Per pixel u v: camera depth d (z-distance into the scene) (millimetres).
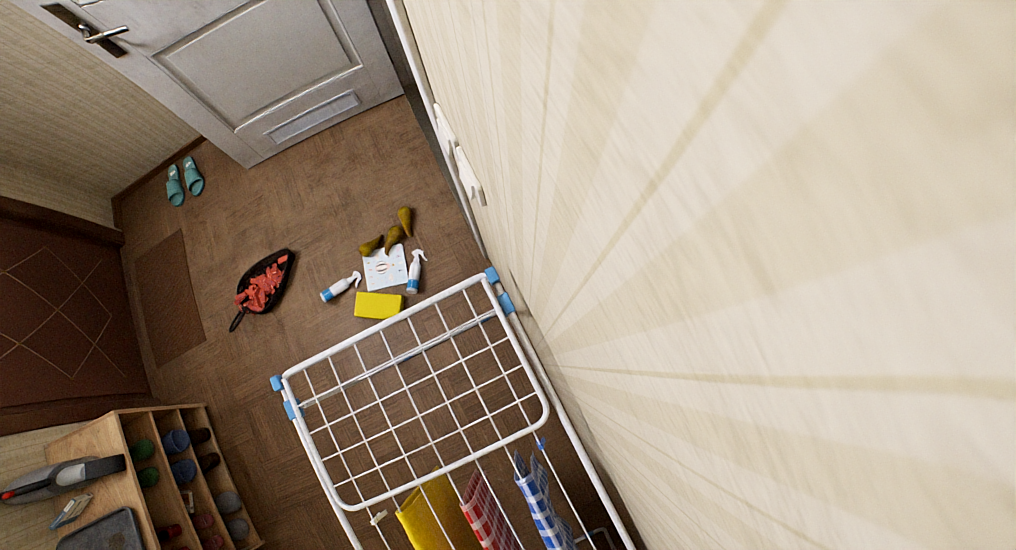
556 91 169
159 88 1219
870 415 73
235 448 1694
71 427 1245
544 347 1056
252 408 1730
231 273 1846
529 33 162
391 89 1923
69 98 1349
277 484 1667
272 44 1352
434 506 981
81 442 1158
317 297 1824
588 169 179
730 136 84
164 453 1327
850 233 63
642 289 186
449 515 1047
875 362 68
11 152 1429
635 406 317
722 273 114
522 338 896
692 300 141
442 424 1725
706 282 126
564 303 418
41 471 1060
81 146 1533
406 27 530
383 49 1657
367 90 1853
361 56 1636
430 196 1905
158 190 1937
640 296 192
